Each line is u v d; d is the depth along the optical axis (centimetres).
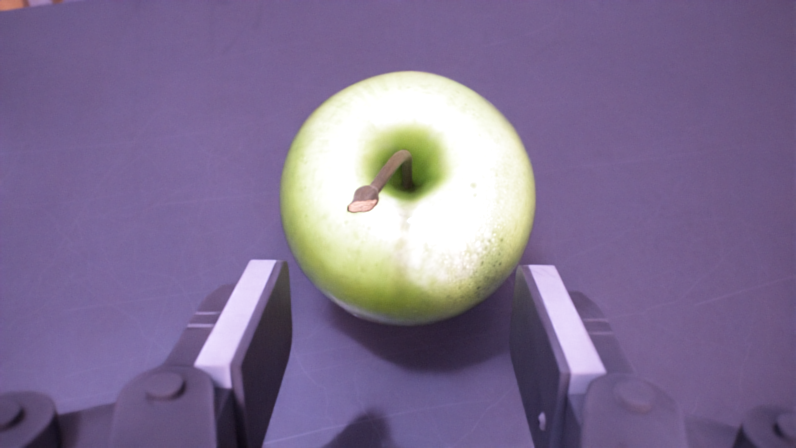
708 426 8.3
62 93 26.0
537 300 10.6
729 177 25.1
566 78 28.6
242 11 30.4
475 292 15.9
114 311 19.7
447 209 14.9
